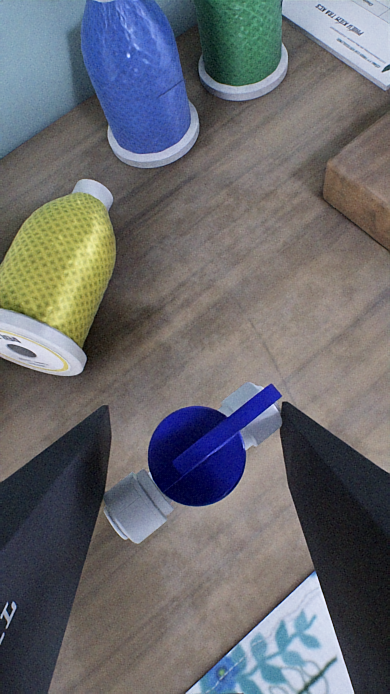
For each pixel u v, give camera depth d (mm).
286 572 222
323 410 248
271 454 244
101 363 276
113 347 279
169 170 324
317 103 328
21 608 76
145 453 253
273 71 332
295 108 329
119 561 234
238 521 234
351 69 336
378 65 328
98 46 257
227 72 324
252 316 274
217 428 96
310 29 351
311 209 296
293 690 204
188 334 276
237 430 96
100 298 265
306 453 103
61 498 90
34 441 264
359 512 80
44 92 343
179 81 291
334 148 311
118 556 235
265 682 206
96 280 256
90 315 256
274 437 247
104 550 237
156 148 316
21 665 76
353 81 331
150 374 270
